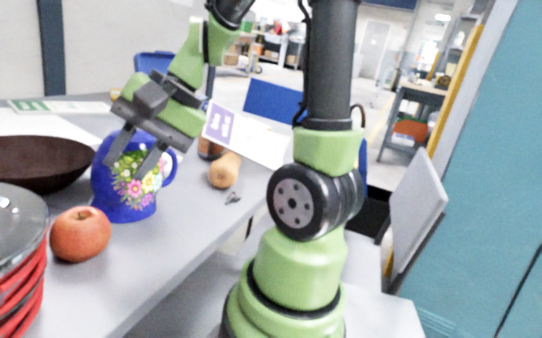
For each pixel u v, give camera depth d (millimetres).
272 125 1215
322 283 331
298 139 310
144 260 451
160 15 1412
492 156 1045
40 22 1008
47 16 1012
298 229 318
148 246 478
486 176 1064
